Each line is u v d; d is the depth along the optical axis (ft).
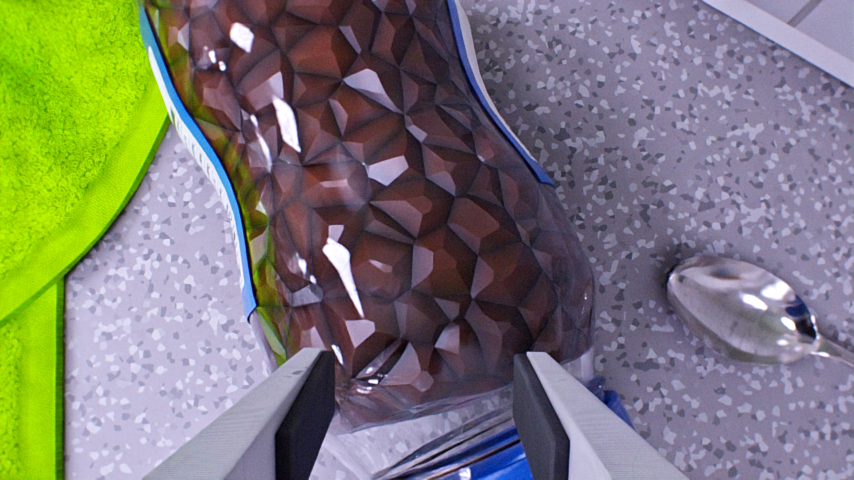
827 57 0.678
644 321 0.639
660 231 0.656
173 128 0.687
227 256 0.658
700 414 0.620
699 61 0.693
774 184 0.664
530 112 0.684
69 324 0.647
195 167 0.678
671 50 0.696
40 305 0.638
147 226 0.666
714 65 0.692
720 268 0.624
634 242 0.655
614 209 0.662
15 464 0.607
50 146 0.644
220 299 0.650
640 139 0.676
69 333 0.645
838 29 0.644
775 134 0.675
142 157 0.667
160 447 0.622
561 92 0.688
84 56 0.672
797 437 0.614
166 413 0.628
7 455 0.609
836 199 0.660
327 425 0.309
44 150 0.640
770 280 0.616
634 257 0.651
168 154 0.681
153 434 0.624
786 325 0.616
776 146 0.672
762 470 0.608
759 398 0.622
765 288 0.622
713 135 0.676
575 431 0.221
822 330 0.634
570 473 0.227
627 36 0.700
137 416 0.628
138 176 0.666
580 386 0.268
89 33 0.650
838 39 0.655
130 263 0.659
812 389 0.623
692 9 0.705
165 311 0.648
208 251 0.660
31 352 0.628
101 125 0.673
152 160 0.680
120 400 0.631
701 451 0.613
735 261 0.617
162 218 0.668
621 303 0.642
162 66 0.479
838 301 0.639
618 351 0.633
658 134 0.677
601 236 0.656
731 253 0.651
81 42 0.661
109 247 0.662
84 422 0.627
